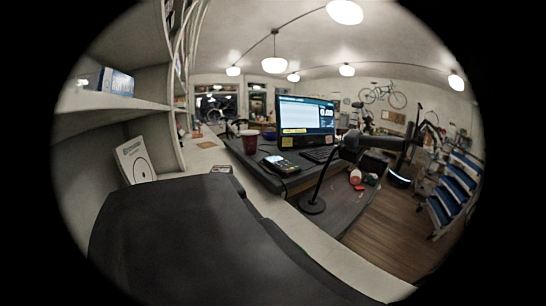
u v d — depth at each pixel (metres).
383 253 0.445
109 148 0.203
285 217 0.320
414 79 1.201
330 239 0.227
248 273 0.066
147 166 0.360
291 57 2.520
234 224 0.132
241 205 0.173
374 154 0.616
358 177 0.510
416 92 1.446
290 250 0.107
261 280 0.059
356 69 2.420
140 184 0.164
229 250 0.091
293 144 0.694
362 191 0.472
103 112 0.051
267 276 0.064
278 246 0.106
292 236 0.252
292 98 0.630
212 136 1.305
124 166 0.206
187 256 0.071
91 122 0.052
